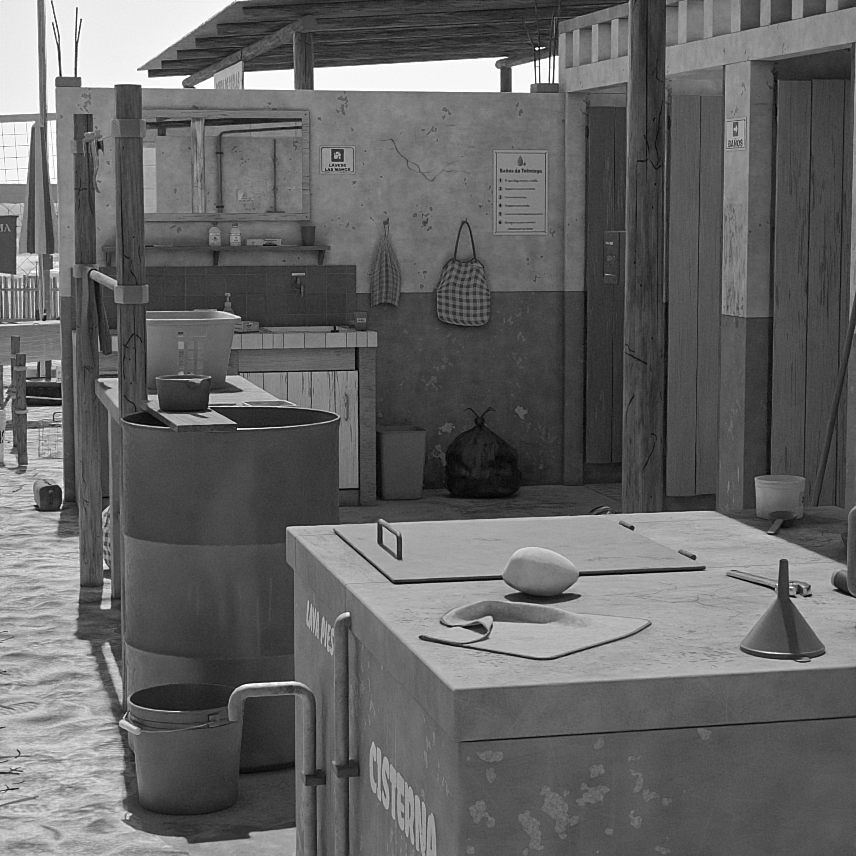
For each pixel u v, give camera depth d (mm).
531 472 10380
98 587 7662
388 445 9855
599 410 10333
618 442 10365
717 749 2632
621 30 9376
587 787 2596
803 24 7346
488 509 9595
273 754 5187
